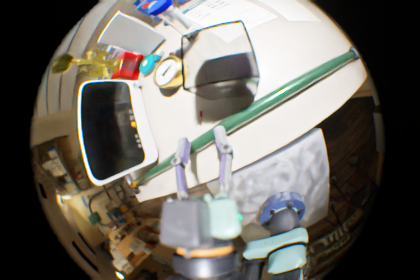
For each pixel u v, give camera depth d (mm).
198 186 1347
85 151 103
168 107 206
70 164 1264
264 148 157
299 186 265
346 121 498
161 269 648
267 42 113
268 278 1391
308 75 87
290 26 78
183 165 123
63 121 183
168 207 51
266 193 314
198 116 187
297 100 122
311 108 114
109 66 154
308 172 247
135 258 997
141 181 263
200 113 180
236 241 1351
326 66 65
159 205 1824
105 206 3323
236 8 101
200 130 191
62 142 730
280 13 70
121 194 2718
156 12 60
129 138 184
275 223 225
